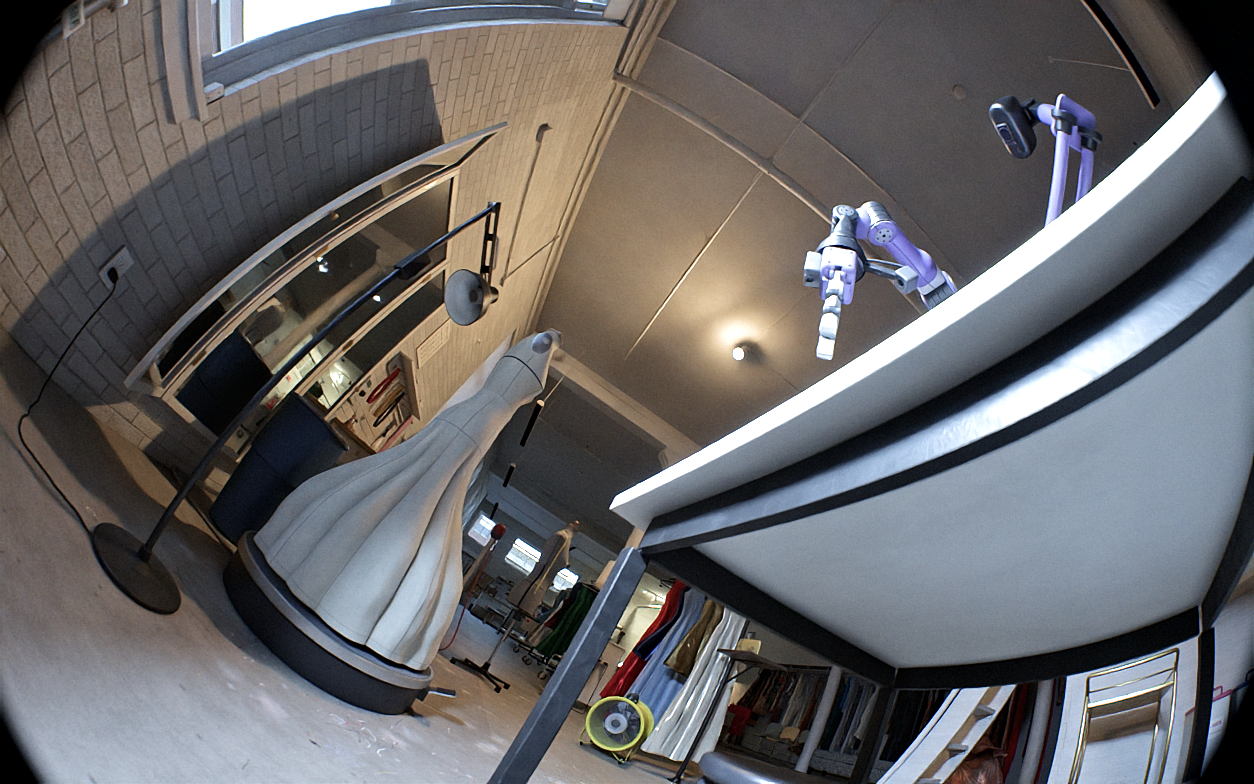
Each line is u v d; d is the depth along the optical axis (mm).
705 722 1976
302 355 723
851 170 2517
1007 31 868
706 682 2228
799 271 3462
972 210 2118
